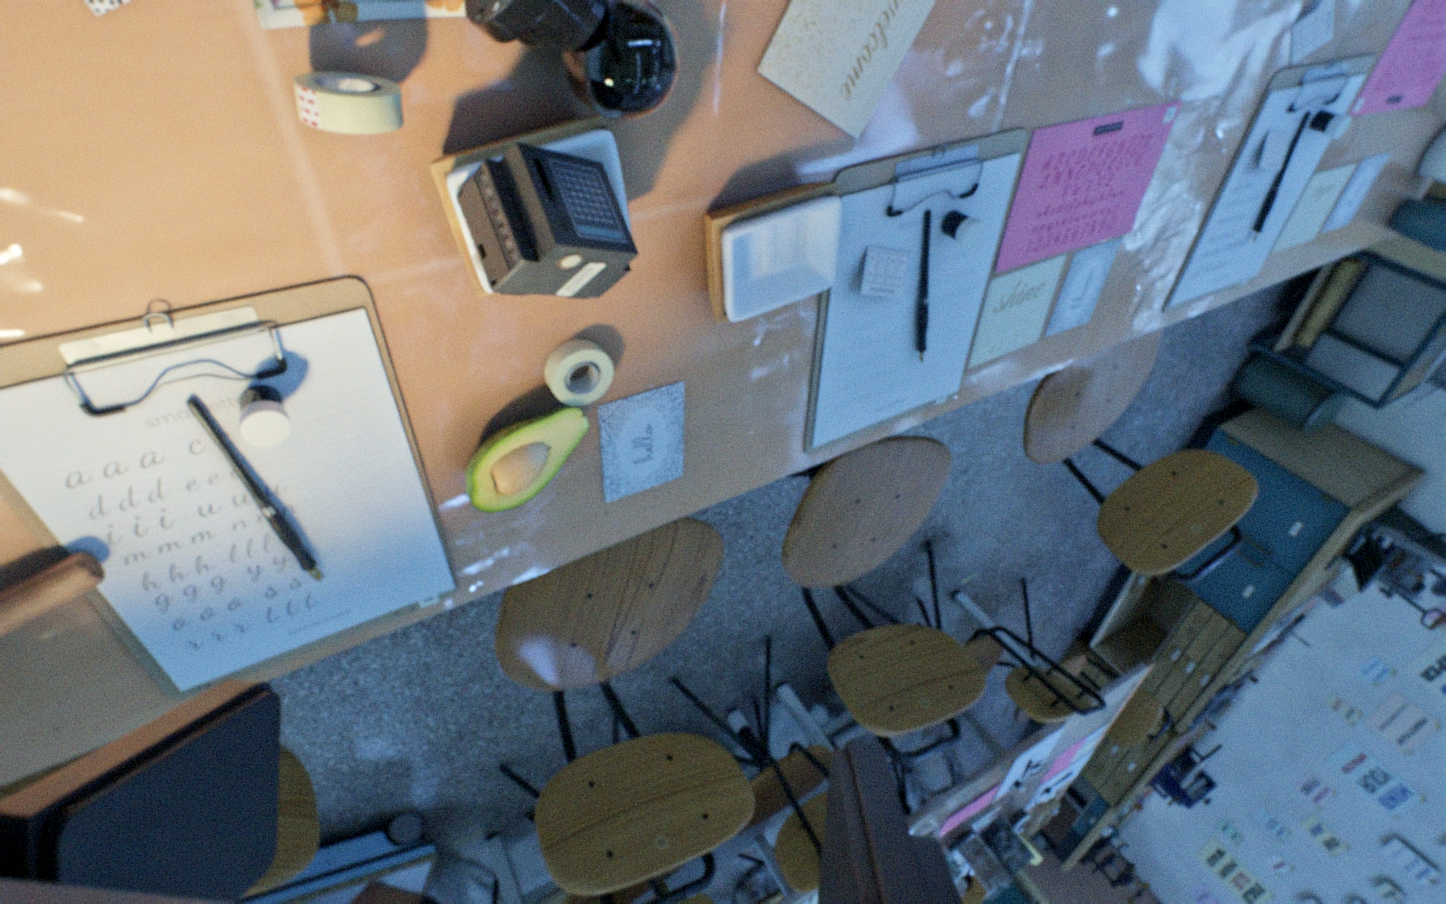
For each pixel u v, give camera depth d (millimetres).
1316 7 903
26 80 381
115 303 456
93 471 500
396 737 2005
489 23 413
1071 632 4741
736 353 748
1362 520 3253
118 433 494
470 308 575
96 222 429
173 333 478
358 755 1969
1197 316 3000
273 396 518
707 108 579
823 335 792
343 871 2011
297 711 1768
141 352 471
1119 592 4520
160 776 95
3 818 80
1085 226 922
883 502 1577
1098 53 761
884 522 1629
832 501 1472
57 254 428
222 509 562
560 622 1271
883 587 2983
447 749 2150
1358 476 3371
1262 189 1085
